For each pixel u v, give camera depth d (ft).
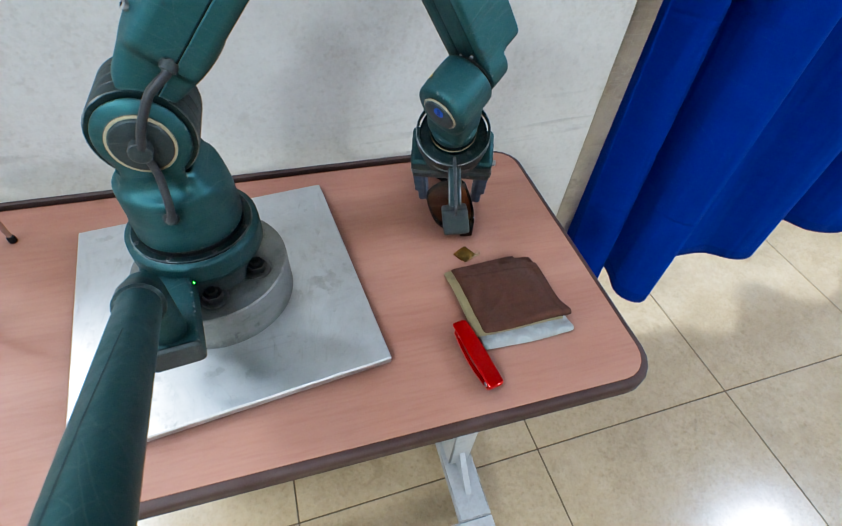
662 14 2.319
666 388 4.354
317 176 2.125
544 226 2.001
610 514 3.618
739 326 4.876
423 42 2.022
